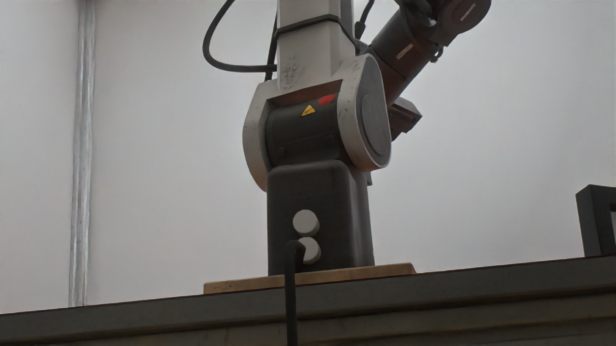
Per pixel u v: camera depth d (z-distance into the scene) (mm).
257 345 878
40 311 924
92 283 1903
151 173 1959
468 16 1378
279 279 896
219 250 1871
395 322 858
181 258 1882
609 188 1324
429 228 1799
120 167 1978
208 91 1996
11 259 1712
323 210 927
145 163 1969
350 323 866
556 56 1864
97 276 1906
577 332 831
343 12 1055
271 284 896
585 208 1321
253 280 901
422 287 853
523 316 837
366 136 972
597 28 1866
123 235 1924
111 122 2019
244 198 1897
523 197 1783
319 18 1041
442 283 851
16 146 1783
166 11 2085
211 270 1860
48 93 1926
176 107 1999
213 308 887
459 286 847
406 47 1387
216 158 1940
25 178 1797
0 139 1735
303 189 939
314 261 909
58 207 1897
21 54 1849
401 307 856
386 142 1000
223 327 890
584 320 831
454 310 851
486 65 1888
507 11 1918
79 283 1886
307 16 1052
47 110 1912
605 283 822
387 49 1395
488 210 1788
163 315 894
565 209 1759
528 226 1762
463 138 1846
